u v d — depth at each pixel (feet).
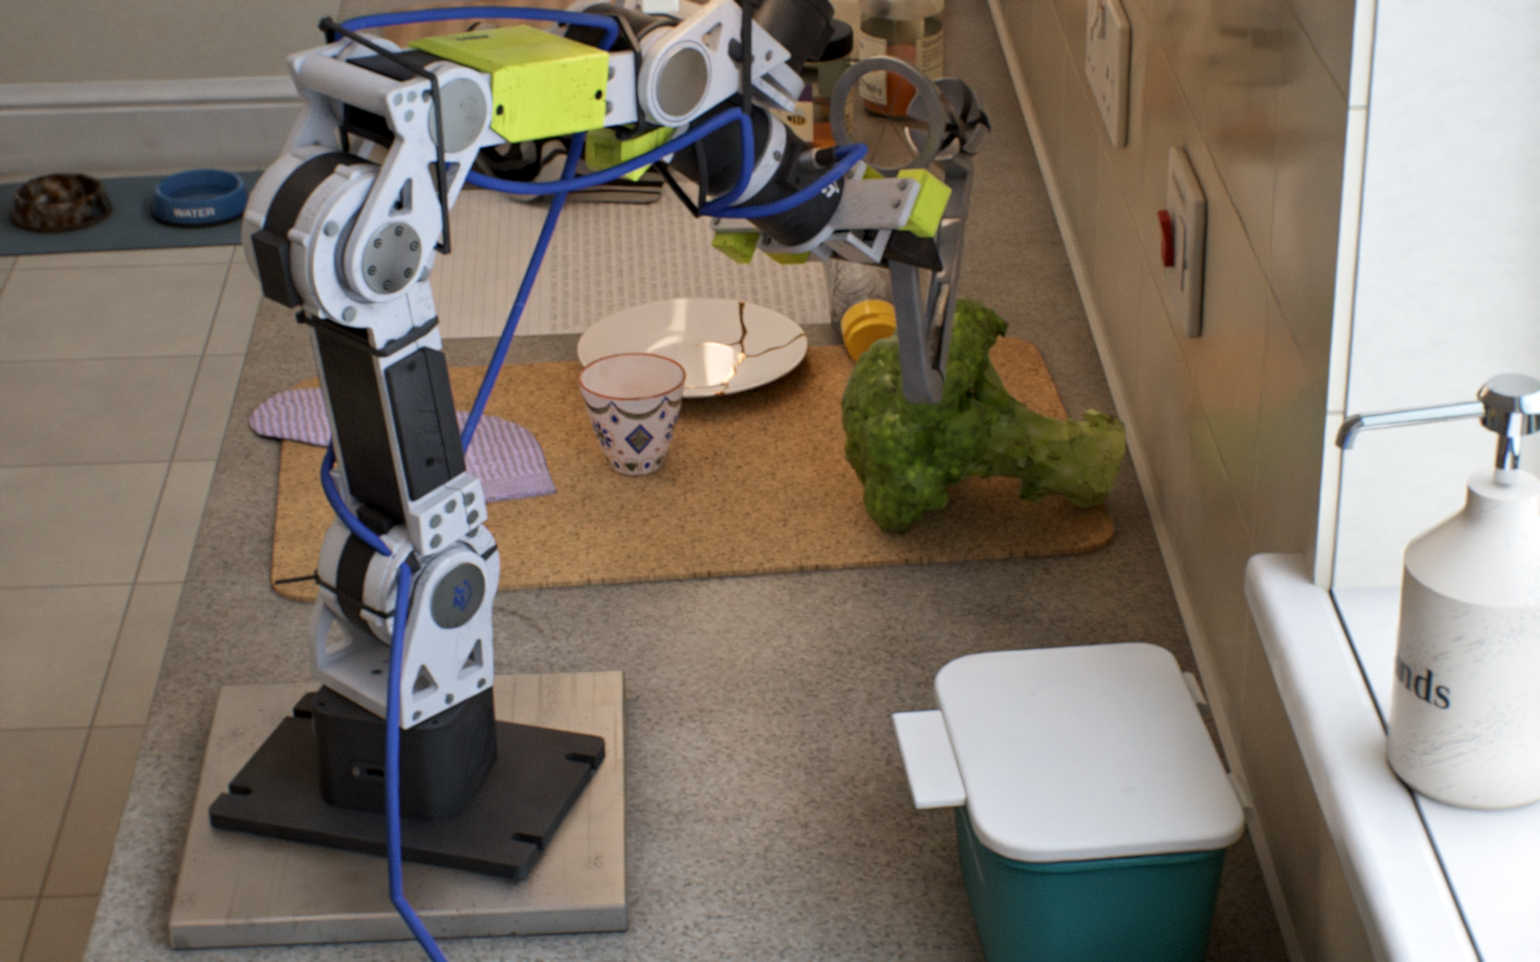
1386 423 4.040
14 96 16.217
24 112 16.242
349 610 5.184
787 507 6.430
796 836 5.361
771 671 5.861
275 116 16.295
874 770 5.545
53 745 11.262
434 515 5.079
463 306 7.407
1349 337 4.618
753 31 5.258
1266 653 4.756
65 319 14.664
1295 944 5.031
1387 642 4.647
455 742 5.233
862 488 6.500
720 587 6.156
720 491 6.499
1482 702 4.152
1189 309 5.767
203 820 5.336
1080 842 4.690
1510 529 4.111
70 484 13.127
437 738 5.198
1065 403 6.877
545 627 6.025
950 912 5.152
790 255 5.622
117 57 16.179
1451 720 4.182
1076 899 4.755
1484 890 4.069
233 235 15.521
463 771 5.290
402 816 5.279
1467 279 4.570
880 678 5.831
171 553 12.561
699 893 5.213
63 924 10.260
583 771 5.401
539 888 5.136
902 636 5.970
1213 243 5.624
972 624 6.007
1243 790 4.839
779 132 5.448
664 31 5.152
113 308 14.769
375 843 5.220
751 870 5.271
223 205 15.636
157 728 5.716
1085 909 4.768
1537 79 4.432
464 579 5.158
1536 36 4.402
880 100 8.462
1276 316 5.047
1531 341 4.620
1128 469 6.585
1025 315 7.306
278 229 4.804
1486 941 3.968
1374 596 4.773
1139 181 6.507
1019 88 8.663
